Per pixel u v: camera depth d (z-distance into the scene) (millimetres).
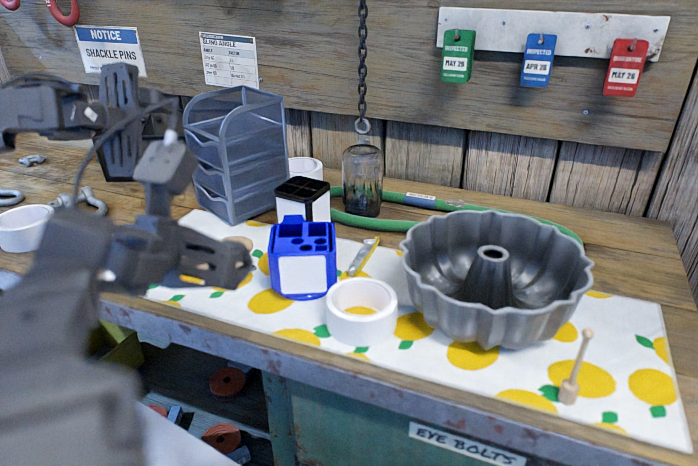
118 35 1236
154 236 447
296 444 793
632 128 913
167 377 1517
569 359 655
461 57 892
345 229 953
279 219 871
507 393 607
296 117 1202
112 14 1213
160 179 461
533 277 787
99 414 146
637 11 825
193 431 1350
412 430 670
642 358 657
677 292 781
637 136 916
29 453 137
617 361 652
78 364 187
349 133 1170
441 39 945
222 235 932
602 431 561
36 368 186
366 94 1071
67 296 279
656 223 972
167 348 1624
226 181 906
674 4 803
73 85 594
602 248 892
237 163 913
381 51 1014
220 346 713
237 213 949
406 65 1009
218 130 1007
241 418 1386
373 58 1028
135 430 156
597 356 660
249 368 1502
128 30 1217
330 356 663
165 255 450
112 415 175
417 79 1015
